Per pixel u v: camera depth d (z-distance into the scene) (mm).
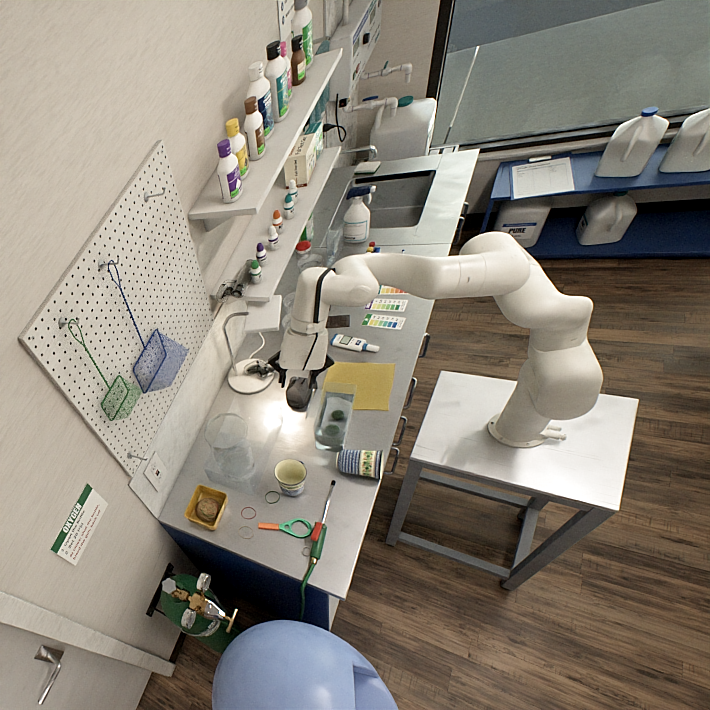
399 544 1903
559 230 2308
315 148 1545
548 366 924
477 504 1858
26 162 770
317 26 1692
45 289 873
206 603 1295
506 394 1284
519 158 2251
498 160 2300
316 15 1660
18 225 786
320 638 1076
